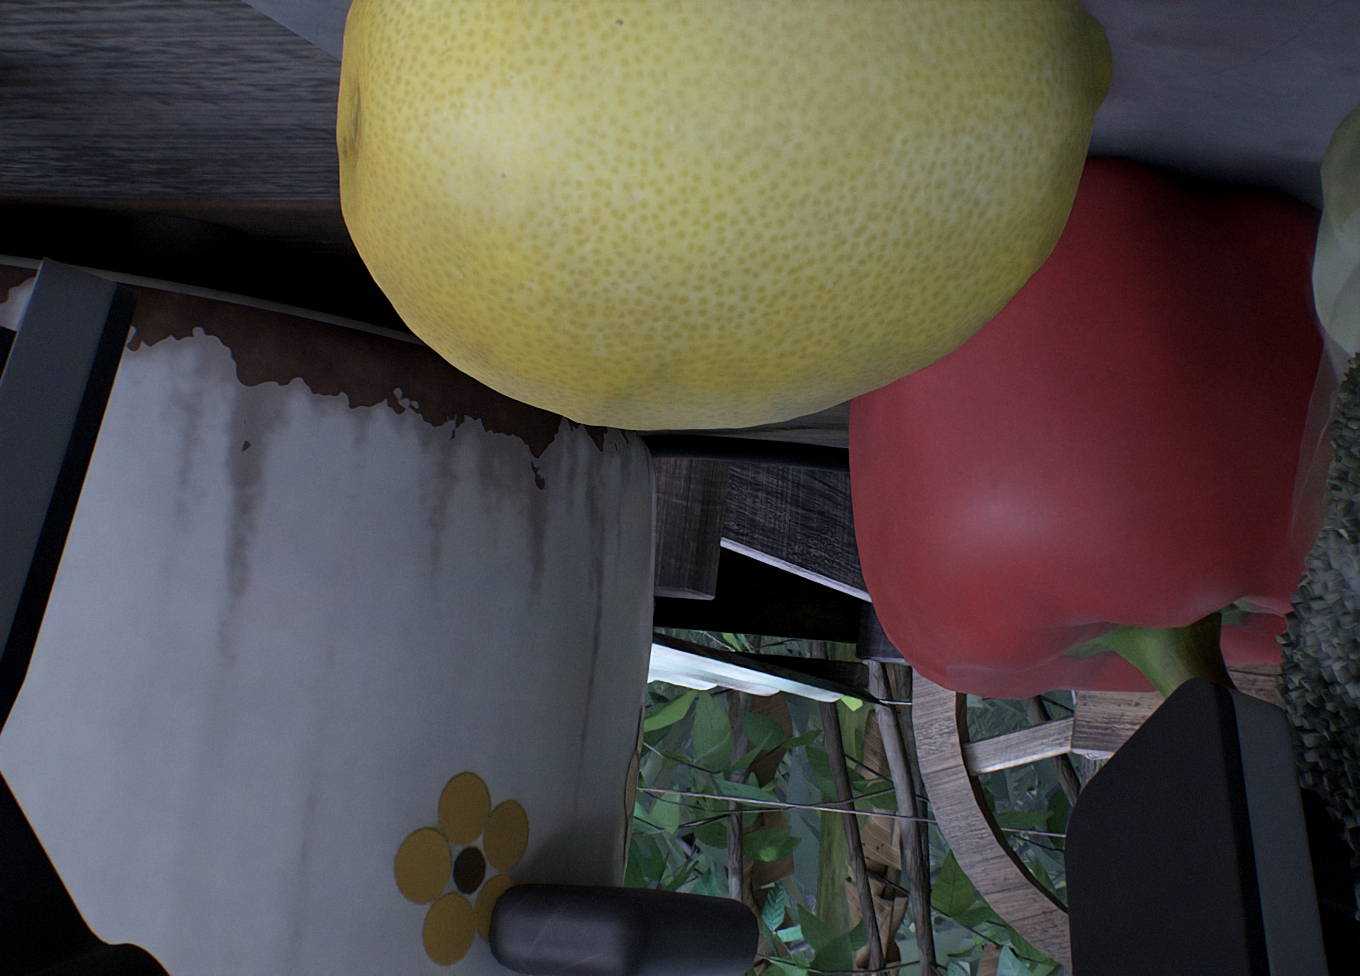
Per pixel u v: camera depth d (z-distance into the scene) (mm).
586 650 491
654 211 209
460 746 460
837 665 2829
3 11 349
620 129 207
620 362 219
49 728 419
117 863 421
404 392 454
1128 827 202
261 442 437
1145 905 196
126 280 437
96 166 434
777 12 208
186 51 358
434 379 459
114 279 436
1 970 136
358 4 225
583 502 491
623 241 210
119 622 424
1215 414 323
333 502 443
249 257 477
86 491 424
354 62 228
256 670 433
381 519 448
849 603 2867
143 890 422
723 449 645
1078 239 332
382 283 229
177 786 426
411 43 214
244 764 431
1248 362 328
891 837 3909
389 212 220
